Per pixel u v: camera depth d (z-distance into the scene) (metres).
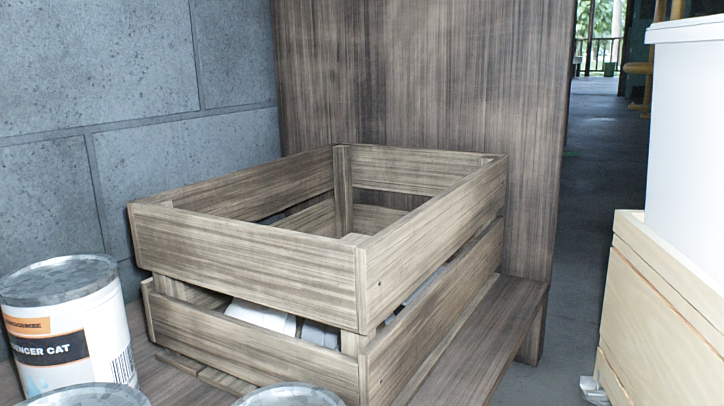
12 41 0.558
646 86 4.178
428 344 0.526
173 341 0.549
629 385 0.586
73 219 0.646
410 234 0.449
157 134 0.740
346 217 0.863
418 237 0.466
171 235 0.500
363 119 0.860
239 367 0.498
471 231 0.610
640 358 0.554
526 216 0.750
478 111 0.748
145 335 0.641
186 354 0.542
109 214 0.690
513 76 0.708
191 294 0.610
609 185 1.825
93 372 0.461
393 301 0.434
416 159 0.790
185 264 0.501
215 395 0.521
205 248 0.477
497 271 0.798
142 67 0.704
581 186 1.823
